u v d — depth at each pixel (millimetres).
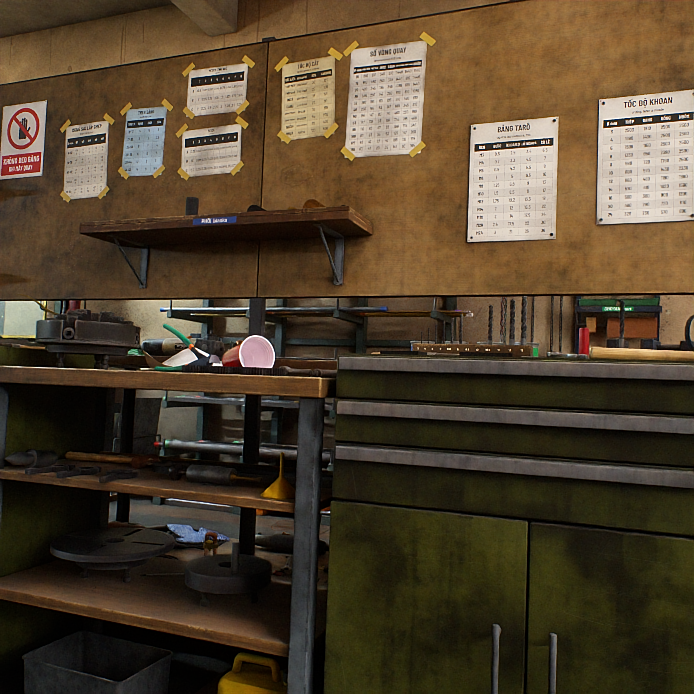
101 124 2096
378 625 1243
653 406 1101
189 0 4287
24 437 1776
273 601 1557
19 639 1774
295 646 1289
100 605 1485
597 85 1573
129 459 1751
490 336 1535
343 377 1299
